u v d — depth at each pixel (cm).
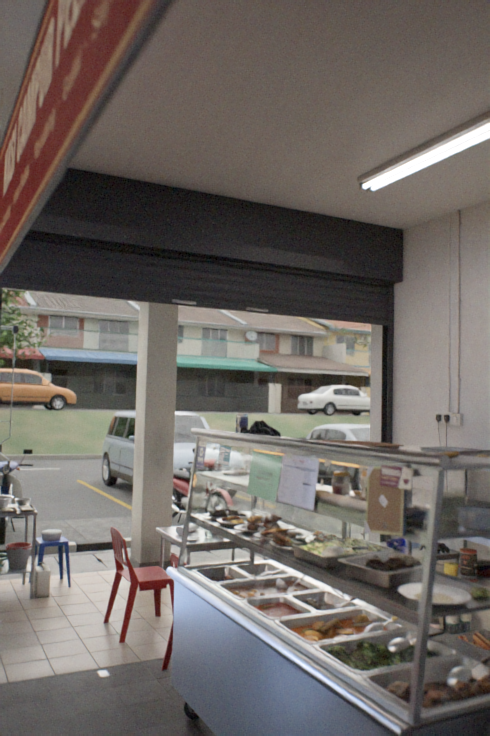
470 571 429.1
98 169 432.1
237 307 492.2
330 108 335.8
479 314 476.6
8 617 546.9
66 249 437.7
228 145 386.9
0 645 483.9
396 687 230.5
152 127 364.4
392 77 302.9
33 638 500.0
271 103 332.0
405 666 248.6
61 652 473.6
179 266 474.8
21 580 660.8
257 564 406.5
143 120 355.6
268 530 325.6
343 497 265.6
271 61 291.6
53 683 420.9
